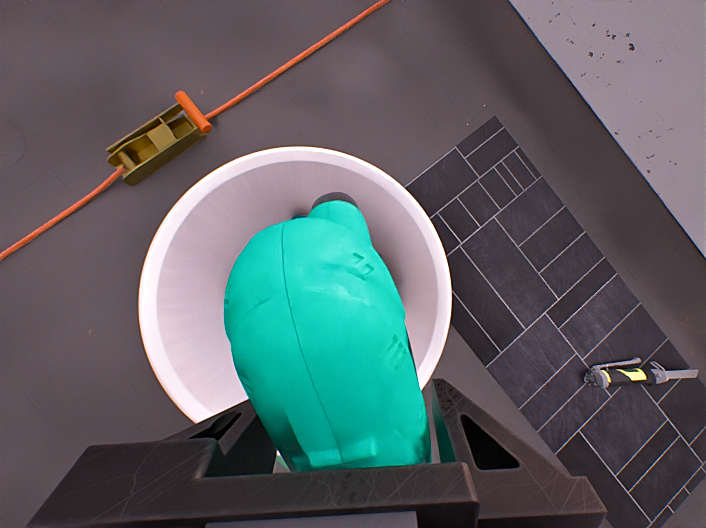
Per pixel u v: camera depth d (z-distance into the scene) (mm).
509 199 603
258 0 571
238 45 561
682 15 450
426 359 298
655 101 541
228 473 78
